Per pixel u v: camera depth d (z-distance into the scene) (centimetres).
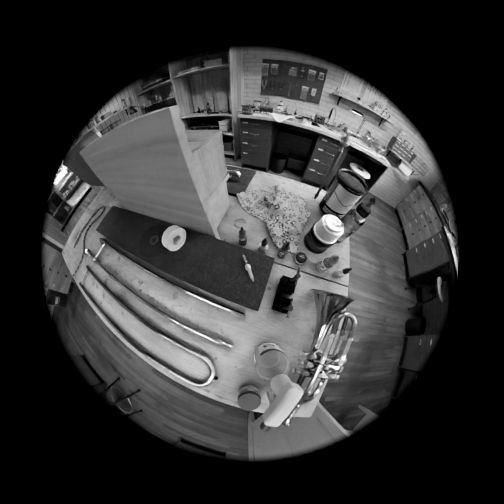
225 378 26.2
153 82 76.8
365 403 62.0
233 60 58.9
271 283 37.0
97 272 35.4
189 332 30.8
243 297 30.5
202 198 24.7
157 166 18.3
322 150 127.0
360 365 85.9
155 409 61.8
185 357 27.9
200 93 124.1
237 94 112.6
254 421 56.7
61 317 76.3
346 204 38.3
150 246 35.1
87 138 13.7
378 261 134.1
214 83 106.9
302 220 44.2
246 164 193.0
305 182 186.0
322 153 130.6
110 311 30.3
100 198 54.0
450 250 48.8
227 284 31.7
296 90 98.3
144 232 37.3
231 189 50.5
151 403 64.5
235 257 34.6
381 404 53.8
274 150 190.9
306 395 19.7
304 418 37.2
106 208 49.6
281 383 13.7
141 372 79.1
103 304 30.9
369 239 147.4
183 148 14.6
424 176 92.5
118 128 10.4
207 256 34.5
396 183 144.0
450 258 48.8
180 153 15.1
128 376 73.6
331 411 66.0
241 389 24.1
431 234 89.6
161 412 61.5
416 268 104.7
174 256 34.2
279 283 36.4
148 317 31.4
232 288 31.3
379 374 76.5
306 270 38.8
